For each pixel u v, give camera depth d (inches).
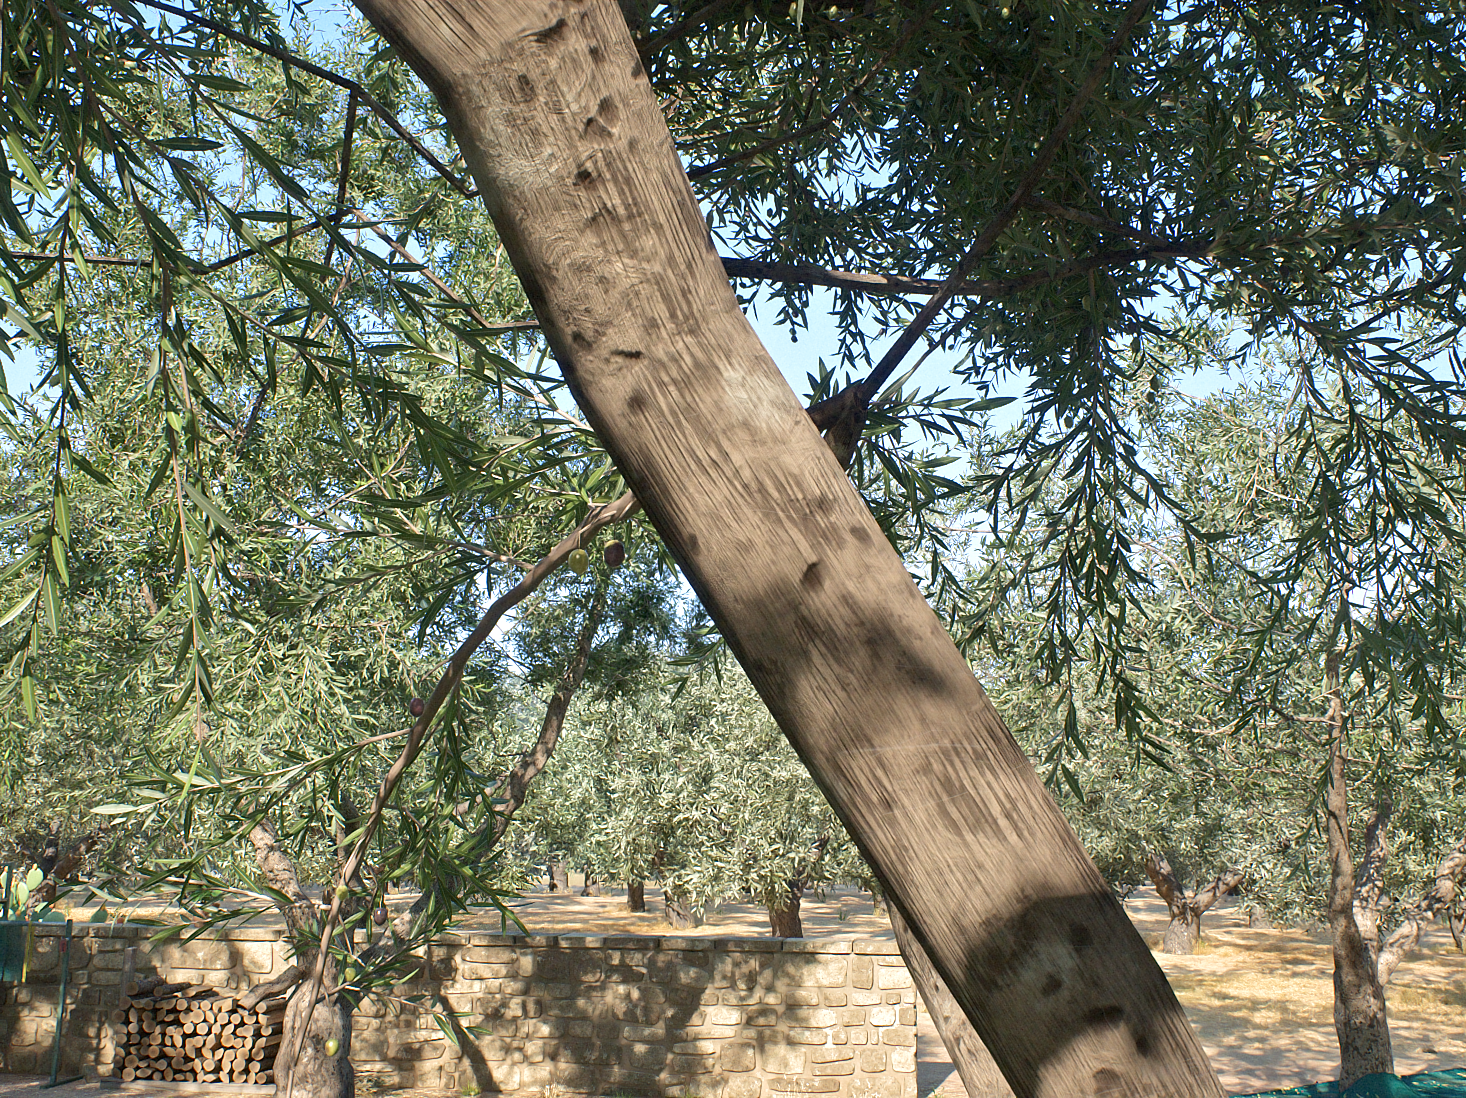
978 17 53.75
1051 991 14.85
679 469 16.12
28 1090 379.64
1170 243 71.56
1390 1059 318.97
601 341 16.14
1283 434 229.19
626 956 386.98
